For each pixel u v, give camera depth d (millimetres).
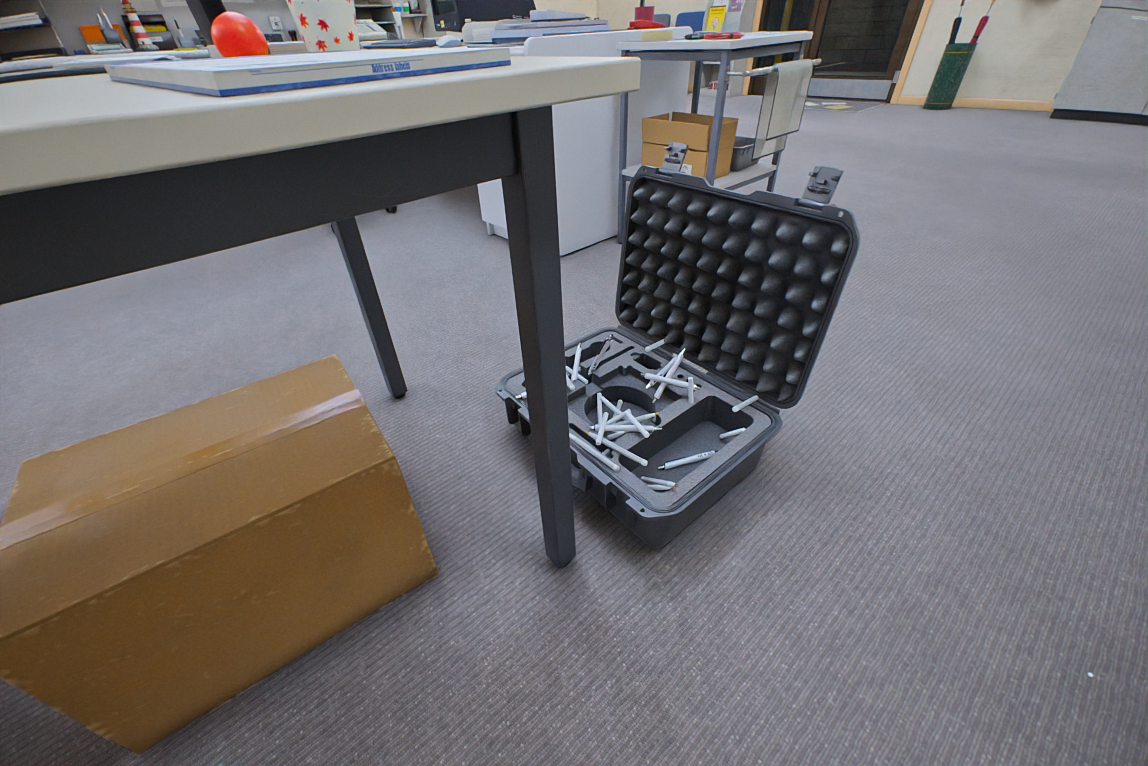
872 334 1394
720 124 1484
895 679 679
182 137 234
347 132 280
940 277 1667
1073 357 1266
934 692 665
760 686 678
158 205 282
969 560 819
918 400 1153
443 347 1433
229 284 1880
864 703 657
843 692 669
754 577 809
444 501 968
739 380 975
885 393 1179
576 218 1892
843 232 770
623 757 620
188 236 297
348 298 1729
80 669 542
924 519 886
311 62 304
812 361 854
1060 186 2403
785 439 1067
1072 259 1735
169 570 547
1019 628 729
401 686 697
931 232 2000
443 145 379
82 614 514
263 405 757
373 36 2690
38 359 1483
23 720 686
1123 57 3325
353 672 715
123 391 1325
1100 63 3417
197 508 595
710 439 987
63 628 510
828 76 5016
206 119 237
